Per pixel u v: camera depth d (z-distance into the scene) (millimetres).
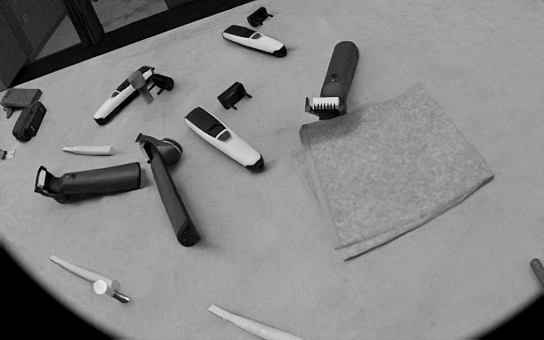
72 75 785
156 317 230
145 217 372
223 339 207
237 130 500
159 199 400
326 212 336
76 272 267
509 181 295
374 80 522
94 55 2775
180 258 310
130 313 231
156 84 640
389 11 681
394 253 272
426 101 438
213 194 398
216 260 305
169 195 357
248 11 844
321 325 214
